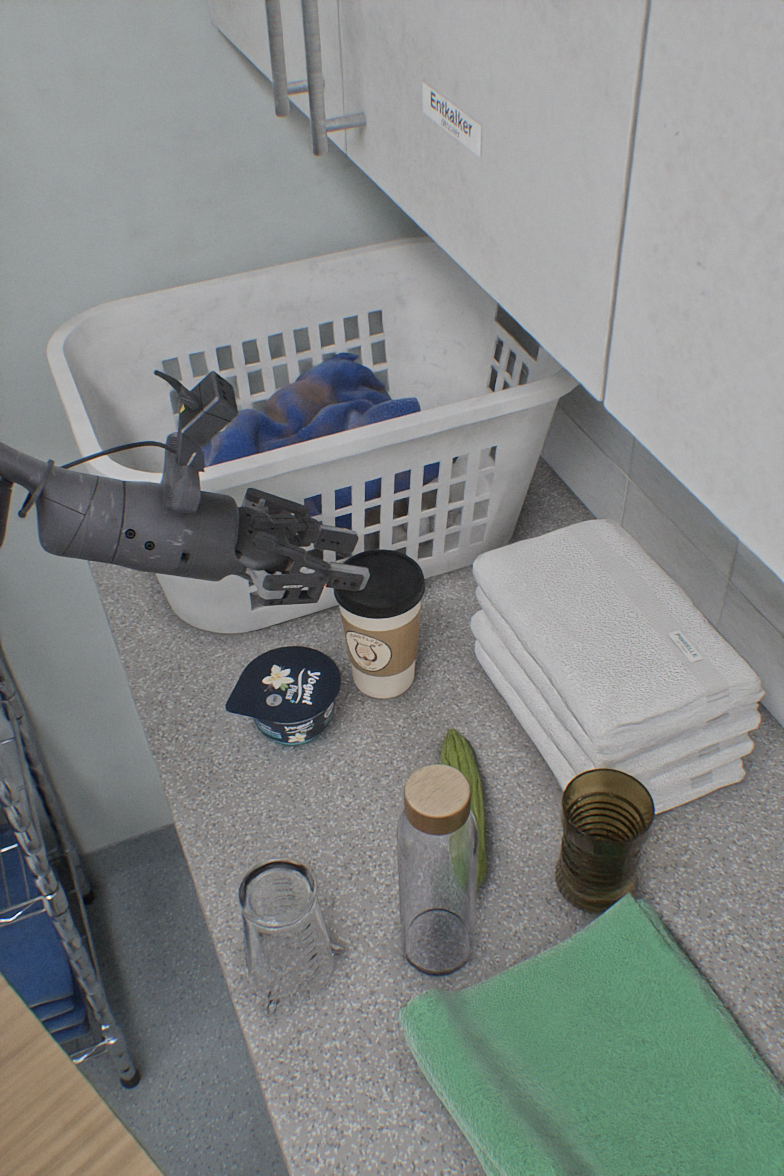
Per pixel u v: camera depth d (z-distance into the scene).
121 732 1.864
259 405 1.566
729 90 0.469
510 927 1.001
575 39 0.566
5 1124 0.965
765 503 0.527
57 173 1.265
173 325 1.351
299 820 1.094
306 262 1.384
